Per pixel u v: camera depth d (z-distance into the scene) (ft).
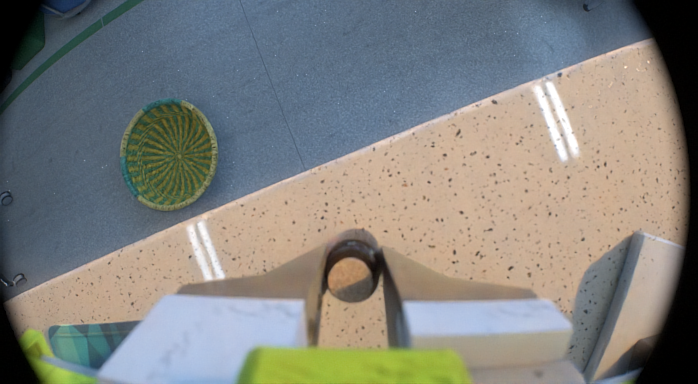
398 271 0.323
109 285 0.591
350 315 0.536
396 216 0.522
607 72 0.472
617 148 0.475
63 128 3.916
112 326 0.587
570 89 0.482
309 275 0.311
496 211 0.503
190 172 3.669
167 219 3.755
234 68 3.596
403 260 0.365
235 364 0.185
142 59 3.736
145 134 3.625
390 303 0.321
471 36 3.280
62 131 3.920
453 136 0.507
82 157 3.886
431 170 0.513
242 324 0.220
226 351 0.195
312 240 0.539
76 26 3.858
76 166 3.902
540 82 0.489
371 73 3.419
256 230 0.550
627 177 0.474
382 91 3.412
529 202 0.496
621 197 0.476
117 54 3.779
